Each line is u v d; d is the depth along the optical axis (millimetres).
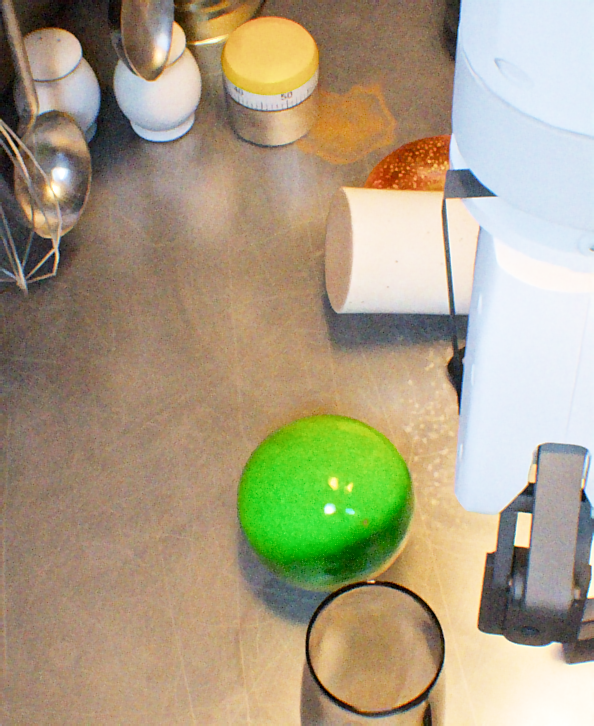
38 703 768
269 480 735
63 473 842
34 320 900
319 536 721
